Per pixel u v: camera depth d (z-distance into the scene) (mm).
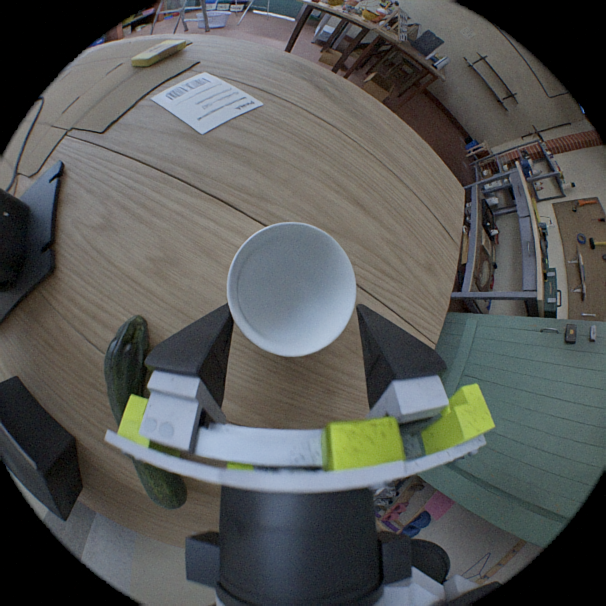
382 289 187
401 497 1075
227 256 140
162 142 110
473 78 811
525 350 732
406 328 201
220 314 102
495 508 349
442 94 1477
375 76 1038
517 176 922
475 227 1390
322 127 162
